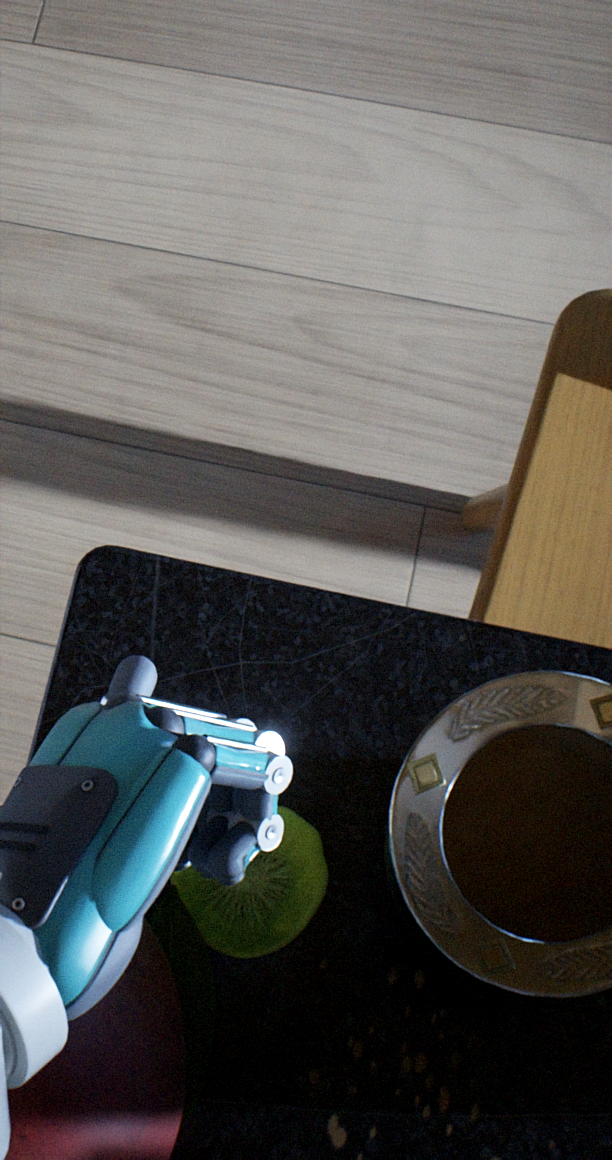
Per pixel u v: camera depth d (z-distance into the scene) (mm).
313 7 1585
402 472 1427
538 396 970
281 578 1409
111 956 400
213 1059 593
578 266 1470
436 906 504
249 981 601
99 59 1592
